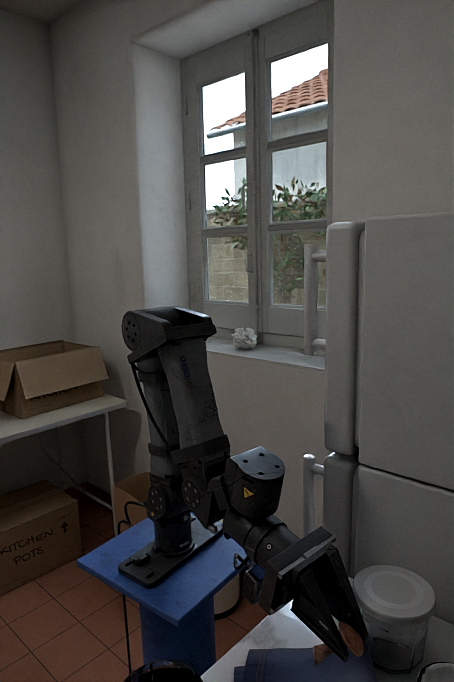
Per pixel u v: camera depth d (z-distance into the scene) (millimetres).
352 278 695
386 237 649
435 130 1270
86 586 2061
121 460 2572
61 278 2622
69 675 1611
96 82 2226
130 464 2519
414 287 634
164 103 2168
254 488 571
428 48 1249
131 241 2226
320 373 1635
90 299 2538
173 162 2236
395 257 645
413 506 681
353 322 707
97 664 1655
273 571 528
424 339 635
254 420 1874
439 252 605
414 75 1283
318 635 534
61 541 2187
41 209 2497
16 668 1641
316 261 777
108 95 2180
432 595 554
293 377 1715
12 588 2039
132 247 2228
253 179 1961
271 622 643
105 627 1826
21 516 2097
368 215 1434
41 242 2516
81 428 2815
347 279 698
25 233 2447
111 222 2309
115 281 2360
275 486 575
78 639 1768
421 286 627
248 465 586
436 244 606
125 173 2181
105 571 744
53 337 2624
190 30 1923
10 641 1762
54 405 2128
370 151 1399
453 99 1228
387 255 652
